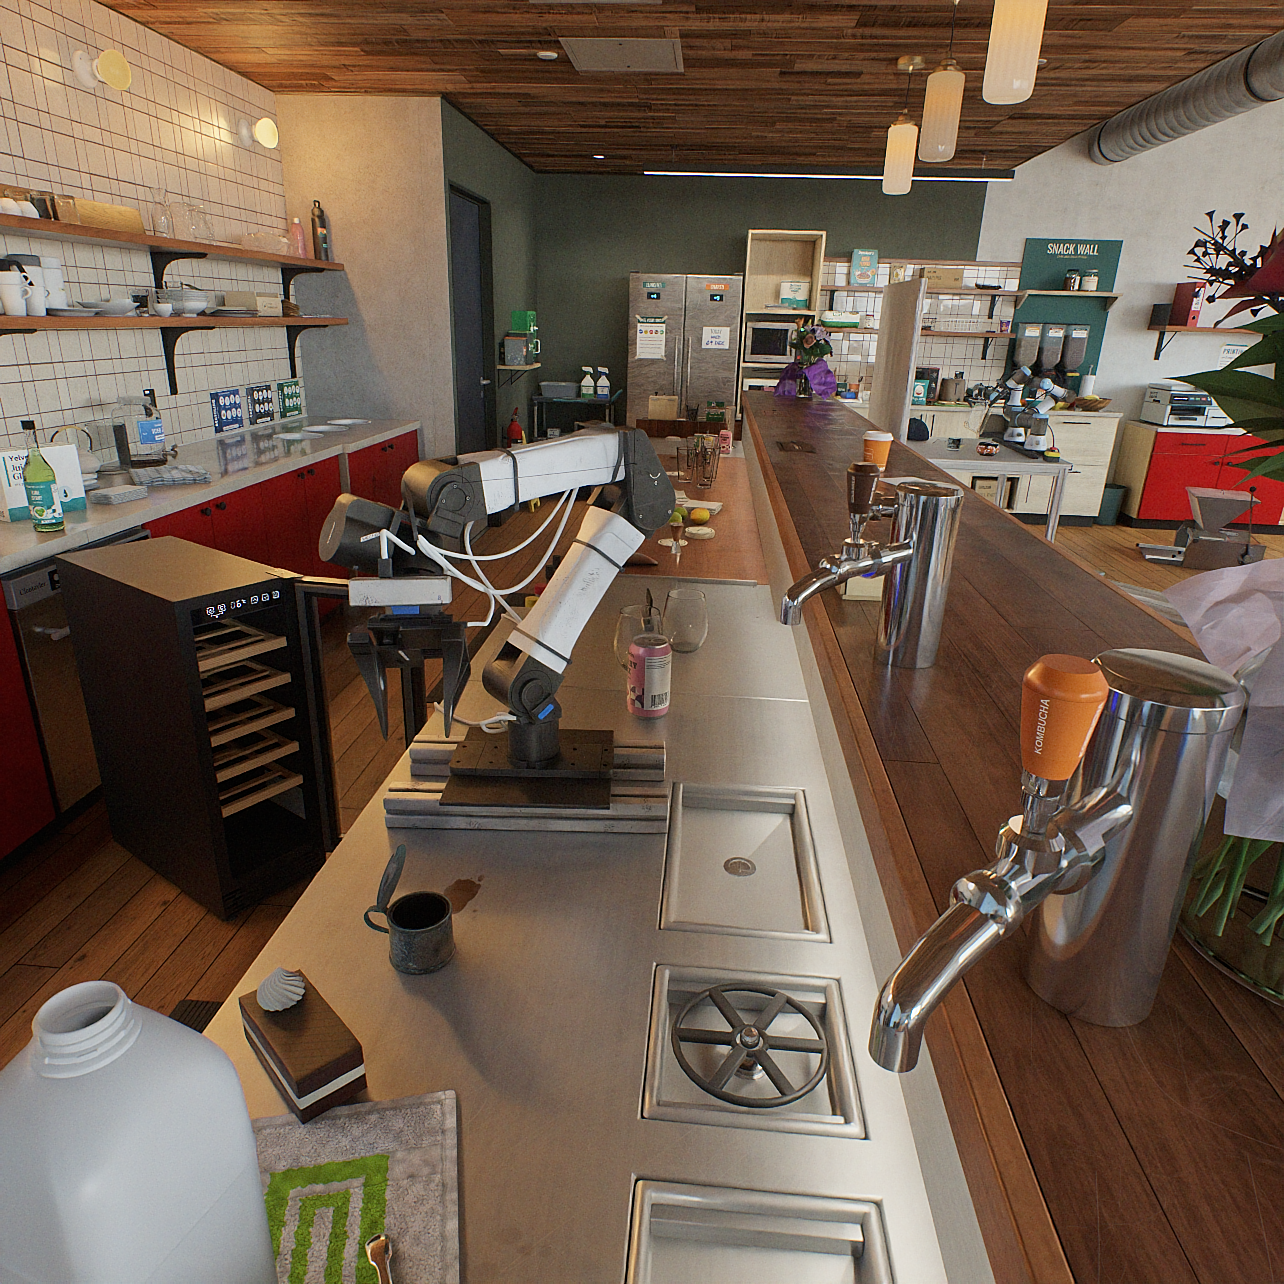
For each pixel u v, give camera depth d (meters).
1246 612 0.659
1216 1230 0.404
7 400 2.984
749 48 3.625
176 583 2.018
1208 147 6.502
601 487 1.058
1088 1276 0.383
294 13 3.368
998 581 1.431
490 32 3.530
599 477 0.992
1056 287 6.893
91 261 3.344
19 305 2.687
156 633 1.981
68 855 2.467
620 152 6.008
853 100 4.415
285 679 2.172
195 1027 1.889
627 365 7.390
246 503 3.371
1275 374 0.524
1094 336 6.992
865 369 7.231
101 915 2.231
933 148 3.016
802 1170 0.630
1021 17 2.133
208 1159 0.431
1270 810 0.488
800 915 0.939
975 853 0.689
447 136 4.711
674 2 3.118
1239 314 6.868
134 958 2.089
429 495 0.871
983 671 1.054
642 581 2.336
